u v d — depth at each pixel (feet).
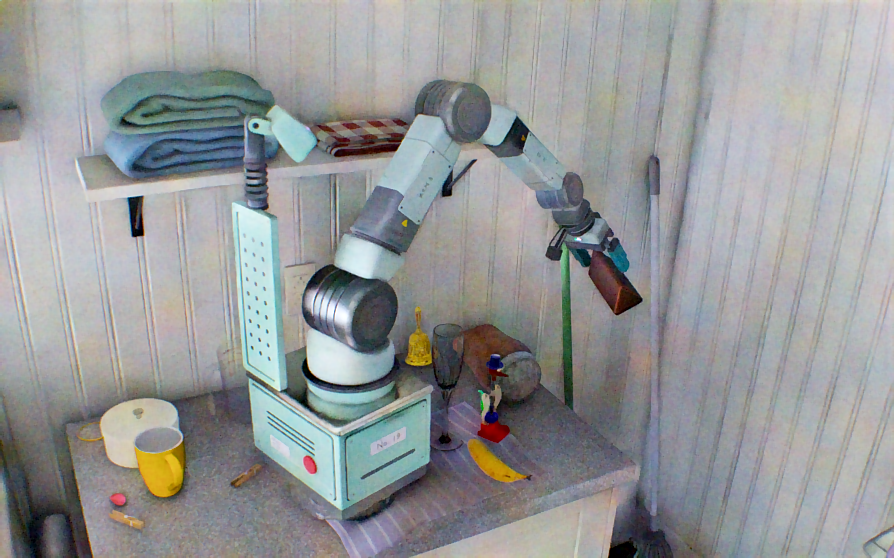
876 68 5.677
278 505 4.750
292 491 4.760
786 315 6.824
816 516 6.876
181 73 4.664
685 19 6.806
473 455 5.250
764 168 6.752
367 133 5.149
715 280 7.470
